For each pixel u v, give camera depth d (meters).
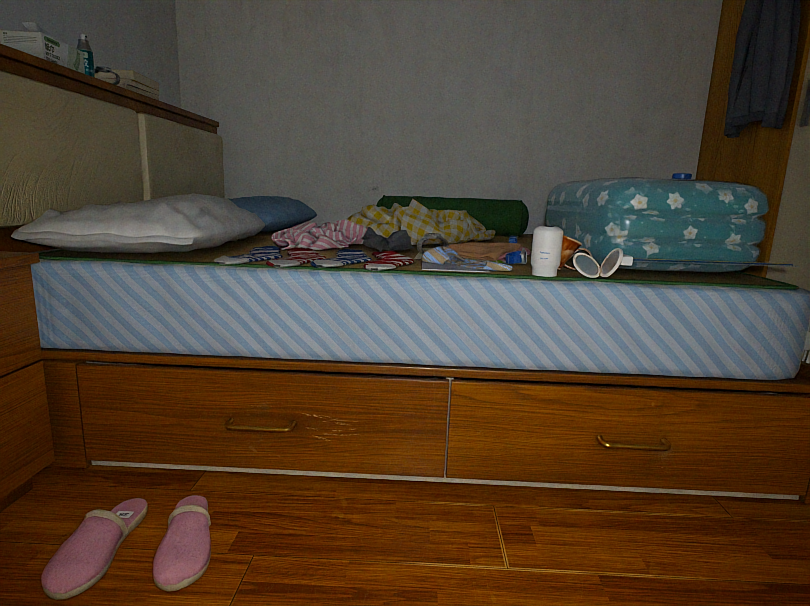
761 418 1.084
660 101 2.411
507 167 2.496
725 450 1.102
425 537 1.015
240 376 1.099
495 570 0.932
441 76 2.416
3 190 1.165
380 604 0.845
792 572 0.956
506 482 1.154
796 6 1.784
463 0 2.343
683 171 2.475
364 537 1.009
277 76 2.438
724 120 2.254
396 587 0.883
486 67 2.402
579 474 1.125
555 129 2.452
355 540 0.999
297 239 1.438
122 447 1.144
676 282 1.090
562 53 2.379
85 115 1.434
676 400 1.081
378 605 0.843
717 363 1.086
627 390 1.080
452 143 2.480
